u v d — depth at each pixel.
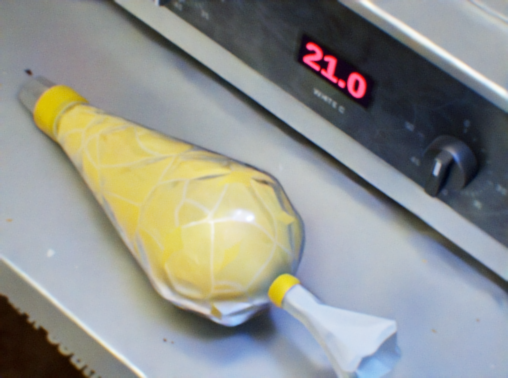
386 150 0.792
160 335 0.751
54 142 0.830
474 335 0.776
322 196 0.828
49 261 0.774
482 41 0.723
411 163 0.783
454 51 0.715
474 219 0.773
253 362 0.747
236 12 0.812
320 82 0.797
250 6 0.800
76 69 0.872
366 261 0.801
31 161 0.819
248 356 0.749
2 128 0.833
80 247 0.782
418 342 0.768
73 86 0.862
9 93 0.852
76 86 0.862
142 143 0.755
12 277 0.775
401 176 0.797
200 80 0.878
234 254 0.694
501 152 0.725
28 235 0.783
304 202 0.824
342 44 0.763
